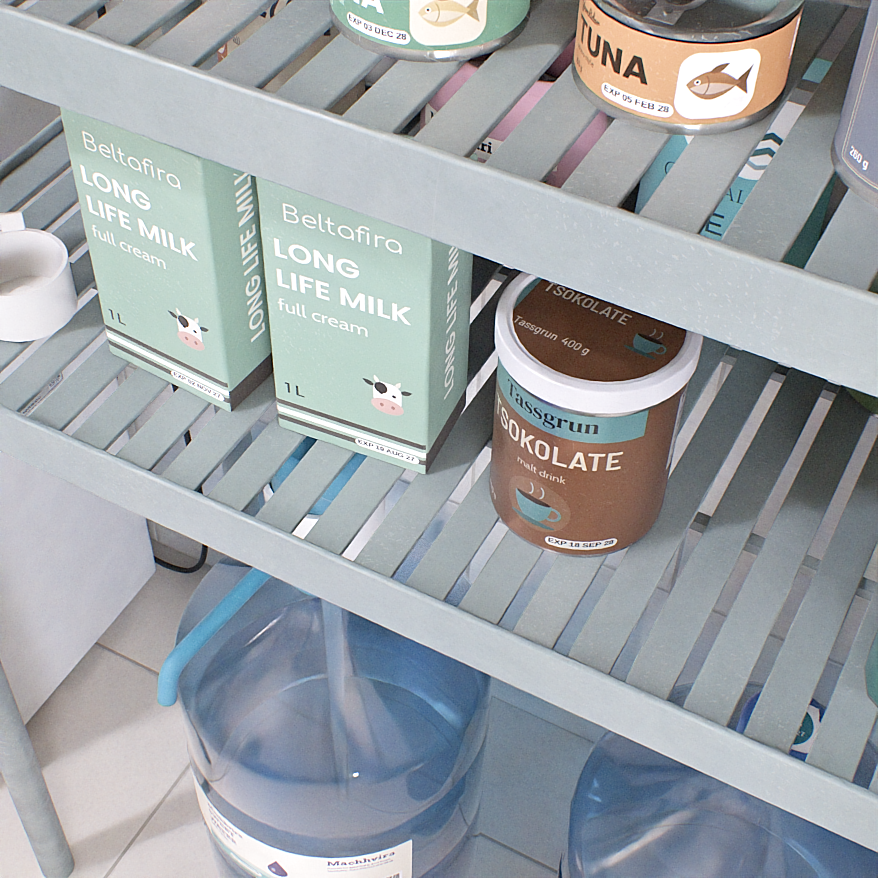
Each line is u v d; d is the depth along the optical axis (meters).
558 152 0.538
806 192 0.524
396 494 1.390
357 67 0.575
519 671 0.729
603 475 0.708
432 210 0.543
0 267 0.887
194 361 0.810
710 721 0.682
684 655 0.717
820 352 0.497
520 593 1.399
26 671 1.455
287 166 0.566
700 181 0.528
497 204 0.525
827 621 0.732
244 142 0.569
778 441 0.818
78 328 0.873
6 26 0.592
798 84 0.579
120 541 1.531
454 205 0.536
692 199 0.520
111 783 1.475
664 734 0.702
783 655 0.718
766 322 0.500
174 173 0.710
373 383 0.758
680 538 0.768
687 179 0.528
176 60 0.577
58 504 1.393
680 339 0.687
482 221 0.534
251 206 0.750
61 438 0.801
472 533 0.768
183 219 0.730
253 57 0.579
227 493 0.784
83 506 1.436
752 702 0.983
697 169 0.533
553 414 0.683
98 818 1.448
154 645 1.592
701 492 0.791
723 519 0.778
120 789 1.470
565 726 1.521
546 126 0.550
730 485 0.794
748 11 0.532
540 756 1.505
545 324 0.693
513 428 0.713
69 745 1.504
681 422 0.827
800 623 0.731
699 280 0.502
